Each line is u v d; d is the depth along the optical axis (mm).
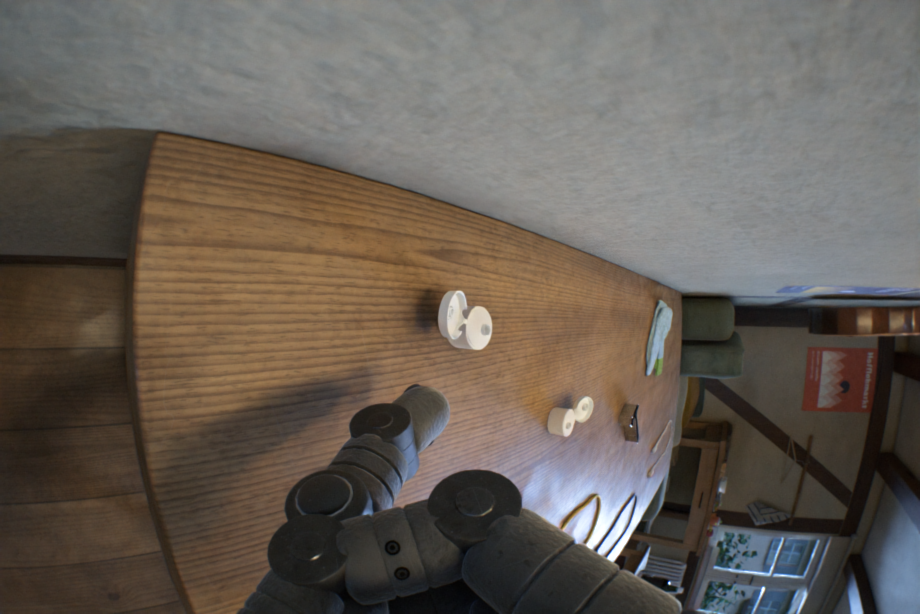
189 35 65
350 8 70
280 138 141
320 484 102
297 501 99
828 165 119
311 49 85
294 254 167
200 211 130
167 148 115
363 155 168
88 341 442
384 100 119
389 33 82
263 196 153
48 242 246
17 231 181
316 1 66
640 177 184
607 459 539
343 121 132
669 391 978
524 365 330
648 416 760
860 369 1847
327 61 92
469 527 78
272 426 158
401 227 219
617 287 540
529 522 79
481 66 99
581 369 434
